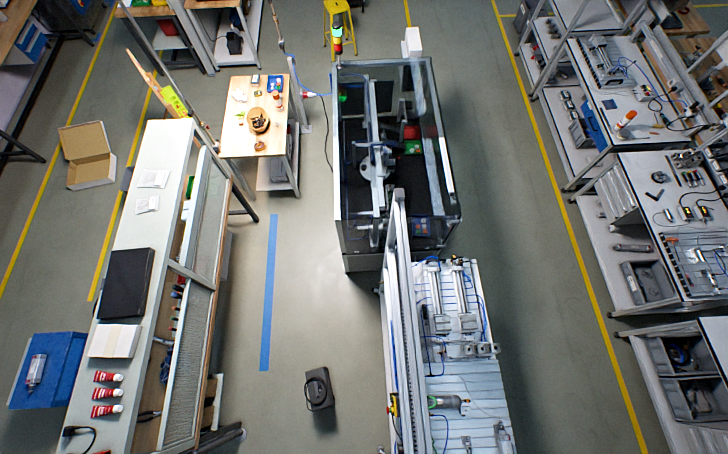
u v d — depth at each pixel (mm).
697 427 2343
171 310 2341
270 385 2945
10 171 3950
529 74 4247
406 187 3051
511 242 3458
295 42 4786
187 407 1977
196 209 2174
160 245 1815
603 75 3211
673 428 2568
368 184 3036
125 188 3471
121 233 1849
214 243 2457
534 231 3504
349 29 4879
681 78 3004
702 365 2719
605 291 3230
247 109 3162
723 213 2621
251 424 2824
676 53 3052
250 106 3177
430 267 2325
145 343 1605
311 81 4462
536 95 4153
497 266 3354
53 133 4177
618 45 3423
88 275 3398
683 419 2553
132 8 3780
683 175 2751
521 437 2748
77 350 2751
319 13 5043
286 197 3731
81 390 1525
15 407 2484
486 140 4003
